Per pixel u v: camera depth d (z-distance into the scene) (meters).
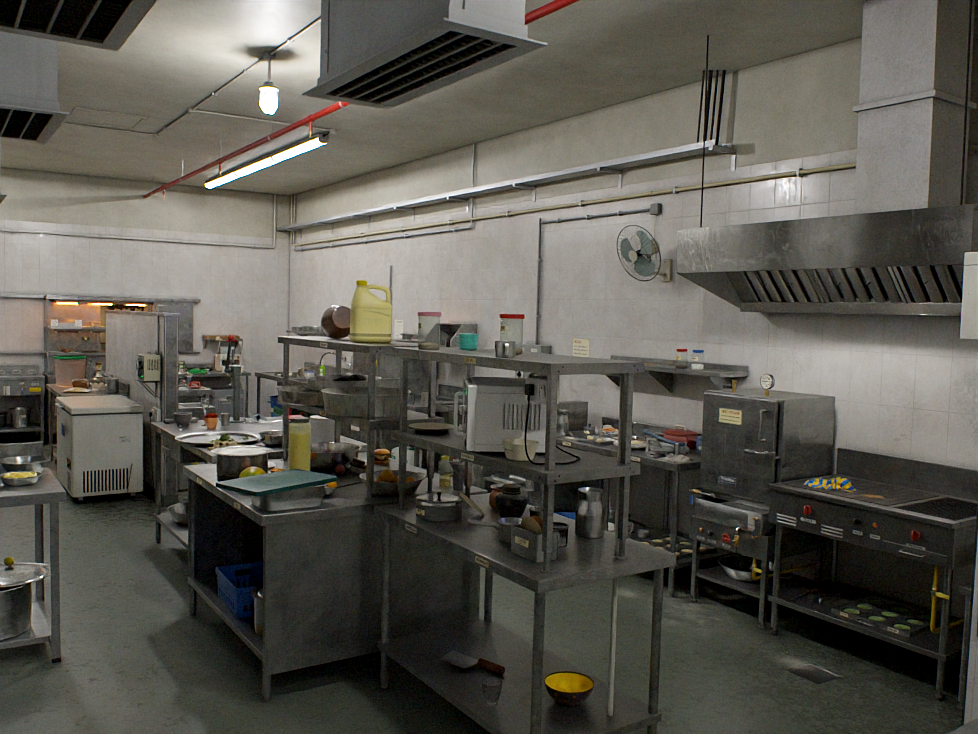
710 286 5.278
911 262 3.883
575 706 3.331
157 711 3.649
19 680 3.899
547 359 3.144
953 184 4.235
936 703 3.907
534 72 5.866
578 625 4.822
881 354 4.855
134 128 7.976
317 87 1.697
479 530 3.531
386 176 9.991
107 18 1.578
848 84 5.002
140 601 5.009
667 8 4.573
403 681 4.027
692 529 5.243
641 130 6.456
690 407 6.080
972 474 4.382
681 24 4.817
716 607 5.177
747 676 4.175
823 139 5.149
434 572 4.197
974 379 4.418
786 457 4.817
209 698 3.788
